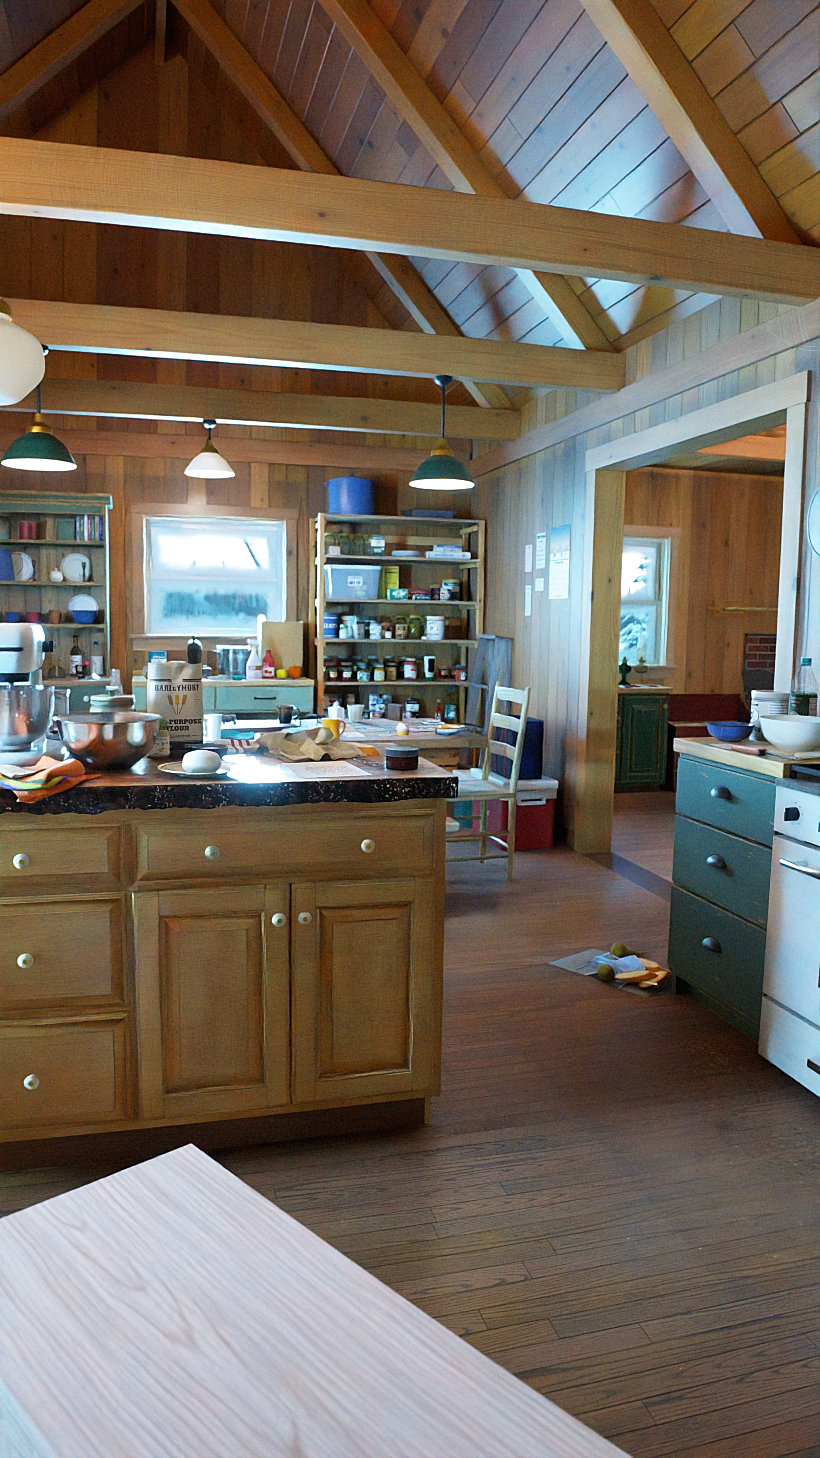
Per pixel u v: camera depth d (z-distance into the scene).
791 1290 1.852
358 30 4.443
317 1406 0.939
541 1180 2.239
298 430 6.898
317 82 5.314
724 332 4.046
